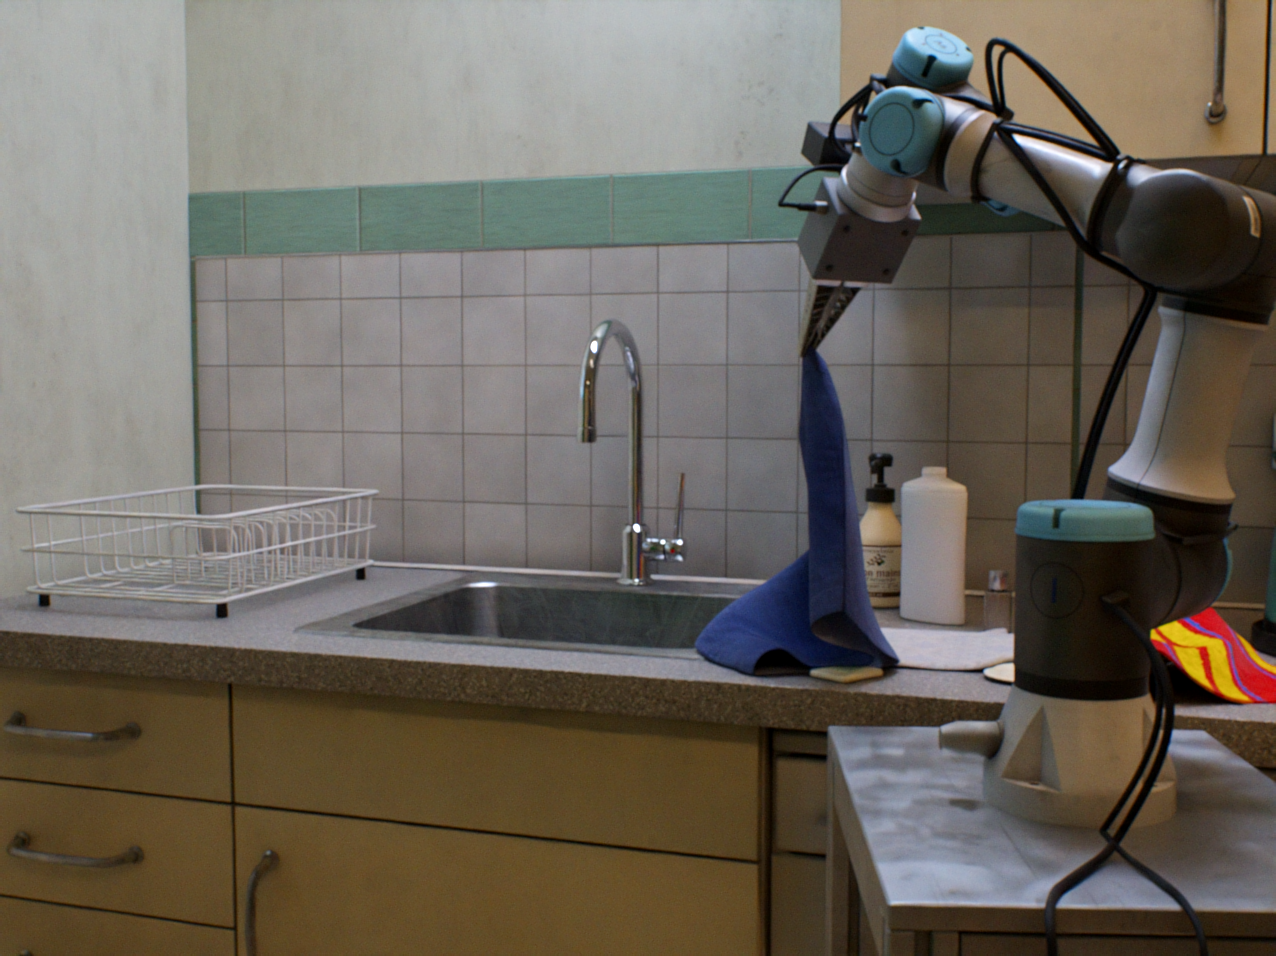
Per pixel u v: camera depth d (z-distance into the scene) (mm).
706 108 1945
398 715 1503
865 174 1214
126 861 1607
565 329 2024
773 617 1466
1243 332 994
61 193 1949
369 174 2114
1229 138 1438
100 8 2014
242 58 2167
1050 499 1830
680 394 1977
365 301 2121
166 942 1620
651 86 1967
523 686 1411
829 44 1886
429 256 2082
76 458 1990
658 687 1366
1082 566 931
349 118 2117
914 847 887
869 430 1897
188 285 2220
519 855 1471
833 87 1888
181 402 2211
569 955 1461
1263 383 1741
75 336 1982
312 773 1542
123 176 2069
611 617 1910
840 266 1276
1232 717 1208
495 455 2072
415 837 1508
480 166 2056
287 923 1566
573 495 2038
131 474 2103
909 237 1266
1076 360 1813
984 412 1848
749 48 1920
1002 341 1835
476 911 1491
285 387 2175
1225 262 920
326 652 1485
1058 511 946
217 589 1916
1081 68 1477
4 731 1671
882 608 1767
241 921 1585
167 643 1541
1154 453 1025
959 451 1862
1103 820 923
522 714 1458
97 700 1626
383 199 2106
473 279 2063
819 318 1349
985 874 840
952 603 1644
